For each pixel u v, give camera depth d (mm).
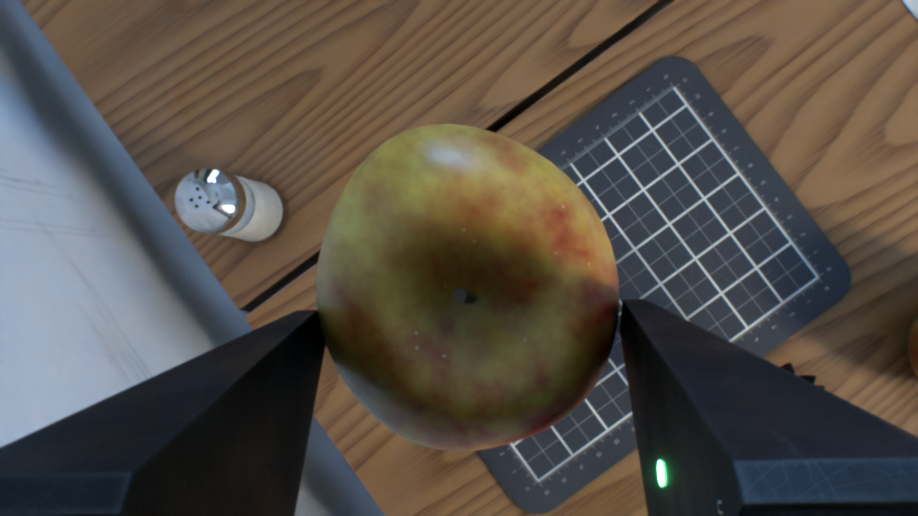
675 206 455
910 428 448
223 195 382
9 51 533
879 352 450
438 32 467
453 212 153
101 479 92
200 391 123
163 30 473
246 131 469
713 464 97
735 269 453
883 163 454
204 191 380
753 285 452
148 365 415
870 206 453
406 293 158
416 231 154
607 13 463
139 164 471
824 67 457
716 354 129
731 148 455
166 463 101
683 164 456
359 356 161
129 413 114
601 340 162
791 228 452
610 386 453
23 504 91
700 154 456
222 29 472
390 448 459
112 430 107
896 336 450
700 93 457
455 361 160
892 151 454
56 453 100
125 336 413
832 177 455
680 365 124
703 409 104
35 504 90
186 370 135
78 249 431
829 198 455
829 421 98
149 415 112
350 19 469
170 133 471
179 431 106
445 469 458
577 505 454
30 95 515
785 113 457
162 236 563
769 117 457
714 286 453
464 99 465
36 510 90
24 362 321
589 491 454
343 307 160
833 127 456
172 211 469
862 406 450
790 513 85
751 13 460
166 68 472
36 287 367
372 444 460
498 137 168
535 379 157
